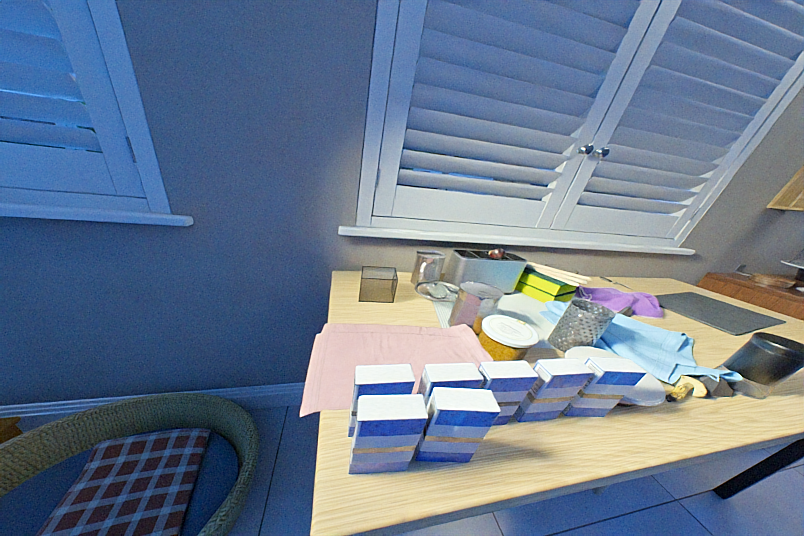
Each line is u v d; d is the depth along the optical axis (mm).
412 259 759
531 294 672
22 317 621
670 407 351
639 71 619
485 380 254
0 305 597
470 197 700
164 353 754
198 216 584
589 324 411
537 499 247
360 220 667
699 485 847
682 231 929
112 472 639
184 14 424
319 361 360
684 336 507
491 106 593
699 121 739
